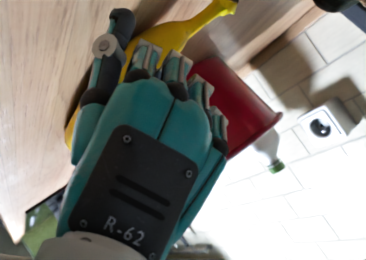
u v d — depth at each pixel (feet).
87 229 0.369
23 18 0.402
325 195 2.644
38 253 0.372
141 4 0.563
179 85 0.414
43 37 0.467
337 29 1.934
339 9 1.171
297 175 2.757
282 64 2.323
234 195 3.587
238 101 1.280
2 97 0.551
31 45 0.466
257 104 1.326
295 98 2.387
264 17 1.330
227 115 1.240
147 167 0.379
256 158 2.474
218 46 1.278
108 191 0.366
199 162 0.410
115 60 0.452
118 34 0.455
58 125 0.896
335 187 2.531
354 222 2.568
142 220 0.370
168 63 0.484
